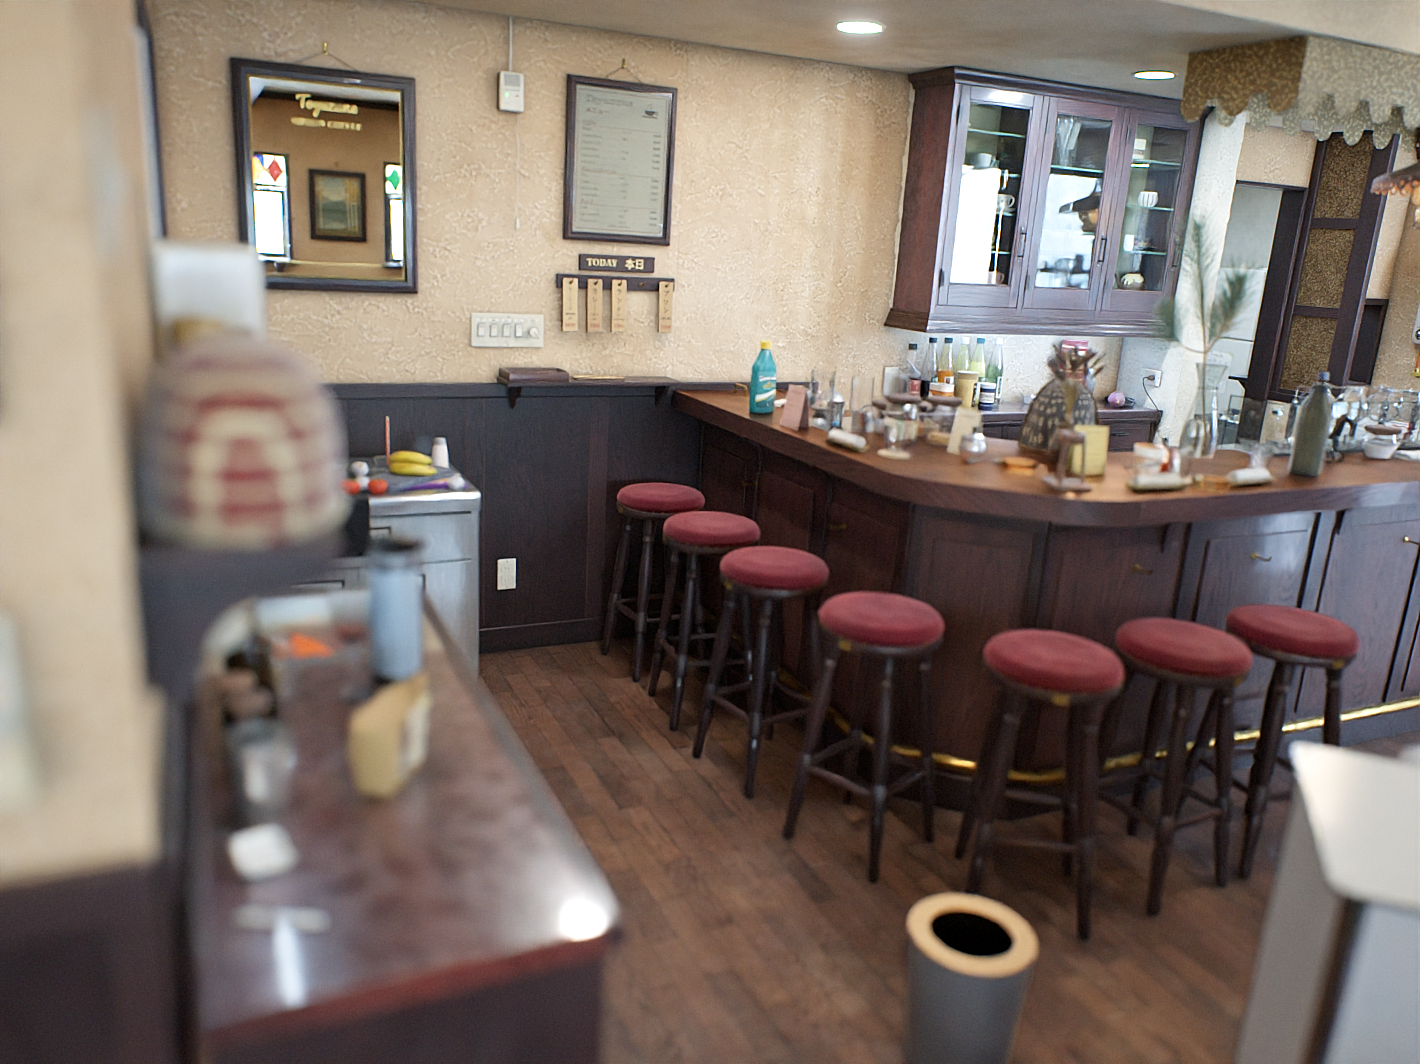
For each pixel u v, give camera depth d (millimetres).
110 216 868
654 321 4142
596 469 4190
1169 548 3160
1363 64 3302
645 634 4473
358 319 3681
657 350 4178
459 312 3819
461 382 3887
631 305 4085
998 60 3904
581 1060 1250
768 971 2462
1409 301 5833
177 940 1122
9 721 856
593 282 3965
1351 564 3567
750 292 4287
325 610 2218
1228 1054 2288
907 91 4349
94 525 868
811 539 3602
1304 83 3218
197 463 940
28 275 805
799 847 2975
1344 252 5317
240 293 1742
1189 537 3190
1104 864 2981
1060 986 2471
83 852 931
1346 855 1423
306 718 1667
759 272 4280
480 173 3725
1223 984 2511
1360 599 3640
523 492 4090
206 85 3313
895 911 2713
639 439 4237
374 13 3457
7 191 786
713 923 2623
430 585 3416
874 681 3295
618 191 3935
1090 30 3302
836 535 3443
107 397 848
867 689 3052
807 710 3296
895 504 3125
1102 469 3060
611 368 4117
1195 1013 2408
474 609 3500
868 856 2951
